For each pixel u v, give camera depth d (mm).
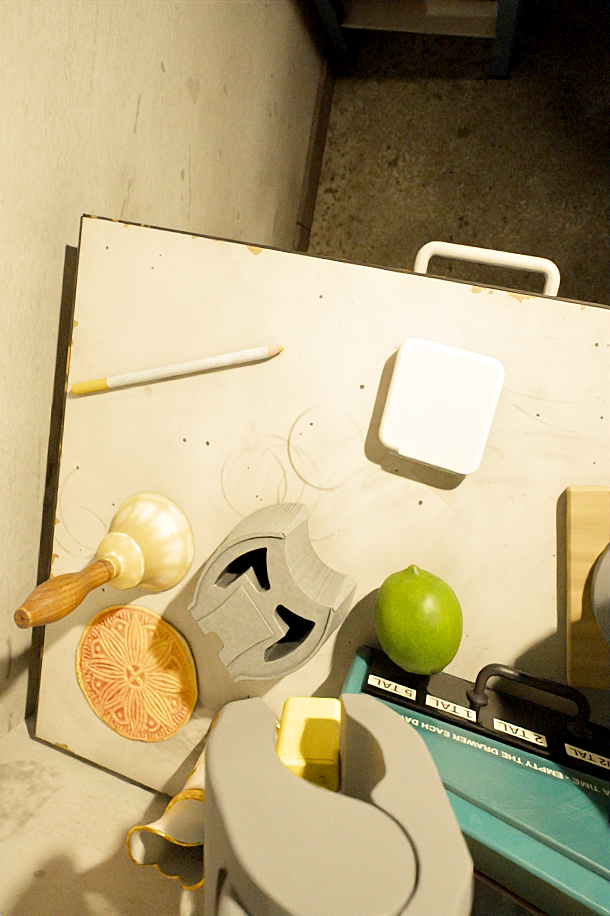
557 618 420
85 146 521
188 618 506
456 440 407
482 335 408
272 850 154
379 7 986
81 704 552
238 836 159
